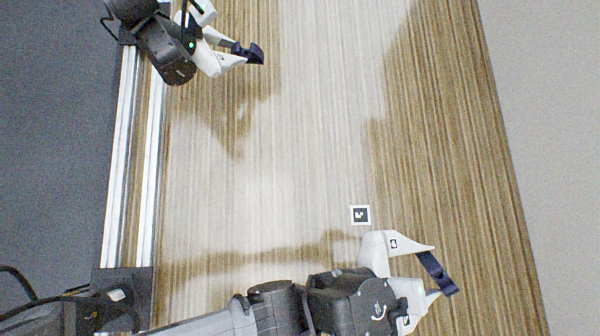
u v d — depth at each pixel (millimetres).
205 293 570
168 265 582
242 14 718
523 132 605
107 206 577
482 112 663
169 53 365
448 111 663
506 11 639
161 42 364
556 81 528
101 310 447
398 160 635
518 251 593
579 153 491
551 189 545
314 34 706
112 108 661
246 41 700
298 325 267
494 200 617
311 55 693
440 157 637
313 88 673
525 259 589
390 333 250
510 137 640
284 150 638
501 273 583
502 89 659
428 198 616
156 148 606
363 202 614
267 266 583
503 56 652
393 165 632
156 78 648
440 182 625
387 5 727
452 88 676
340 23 714
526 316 565
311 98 667
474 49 700
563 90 515
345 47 699
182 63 391
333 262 585
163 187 618
